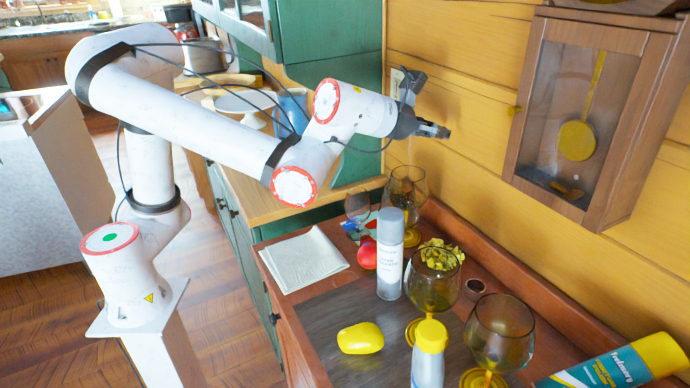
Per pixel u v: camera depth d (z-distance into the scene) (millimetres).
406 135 754
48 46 4082
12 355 1795
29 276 2239
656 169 556
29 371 1722
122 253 831
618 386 581
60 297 2091
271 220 1136
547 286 777
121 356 1770
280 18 915
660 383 615
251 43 1120
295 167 600
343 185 1238
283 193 632
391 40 1053
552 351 738
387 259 792
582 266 711
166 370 1035
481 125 839
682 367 561
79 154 2206
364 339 717
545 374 699
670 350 564
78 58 622
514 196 811
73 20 4545
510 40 715
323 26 972
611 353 605
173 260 2313
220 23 1440
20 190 1845
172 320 1025
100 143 3808
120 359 1757
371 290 881
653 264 600
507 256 855
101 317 936
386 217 753
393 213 764
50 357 1779
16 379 1692
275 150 624
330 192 1208
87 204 2182
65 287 2154
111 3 4541
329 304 851
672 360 561
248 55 2171
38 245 2004
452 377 698
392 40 1048
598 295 698
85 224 2110
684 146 522
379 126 700
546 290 773
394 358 734
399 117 721
